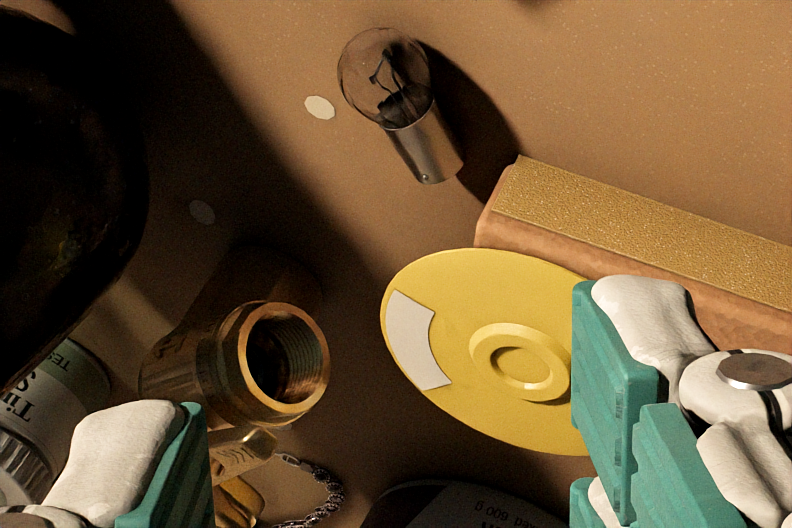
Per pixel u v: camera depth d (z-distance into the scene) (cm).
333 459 51.4
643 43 33.8
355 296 44.0
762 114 34.4
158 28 37.8
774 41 32.7
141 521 13.7
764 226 37.1
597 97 35.4
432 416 47.7
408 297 38.5
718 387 13.7
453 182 39.1
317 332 41.0
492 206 36.4
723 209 37.1
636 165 36.7
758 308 36.0
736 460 12.4
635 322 15.1
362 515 53.8
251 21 36.7
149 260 45.5
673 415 13.3
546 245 36.0
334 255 42.8
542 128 36.7
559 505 49.6
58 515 13.6
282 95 38.4
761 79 33.6
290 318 40.6
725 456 12.5
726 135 35.2
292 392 41.1
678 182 36.8
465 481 49.8
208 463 16.1
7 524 13.3
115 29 38.2
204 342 39.4
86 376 50.0
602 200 37.1
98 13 38.0
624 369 14.2
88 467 14.6
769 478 12.3
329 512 53.8
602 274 36.0
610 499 14.8
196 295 46.2
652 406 13.5
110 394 52.3
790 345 36.0
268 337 41.6
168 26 37.6
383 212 40.8
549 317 37.5
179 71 38.8
